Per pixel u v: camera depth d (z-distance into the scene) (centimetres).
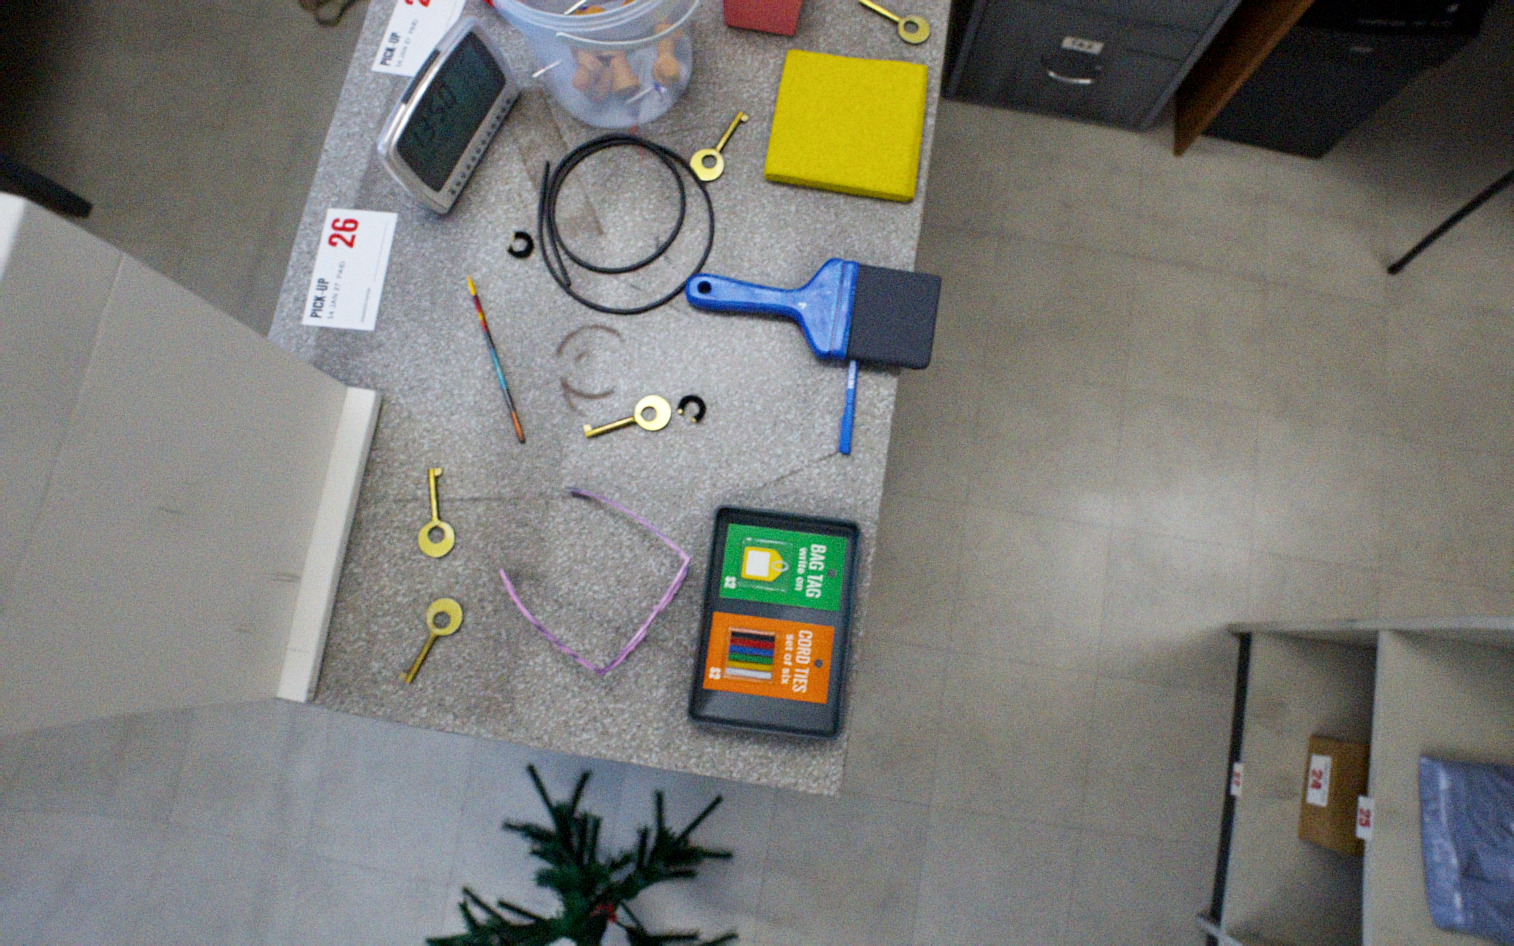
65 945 162.7
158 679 60.2
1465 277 188.3
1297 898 154.6
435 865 165.7
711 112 89.0
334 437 80.9
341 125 88.5
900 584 175.6
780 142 86.8
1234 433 181.6
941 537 177.3
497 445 83.0
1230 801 166.5
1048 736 170.9
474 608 80.4
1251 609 175.4
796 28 90.8
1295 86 170.0
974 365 183.5
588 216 87.0
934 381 182.9
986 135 192.5
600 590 80.7
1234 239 189.0
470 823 167.1
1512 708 123.6
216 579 65.8
